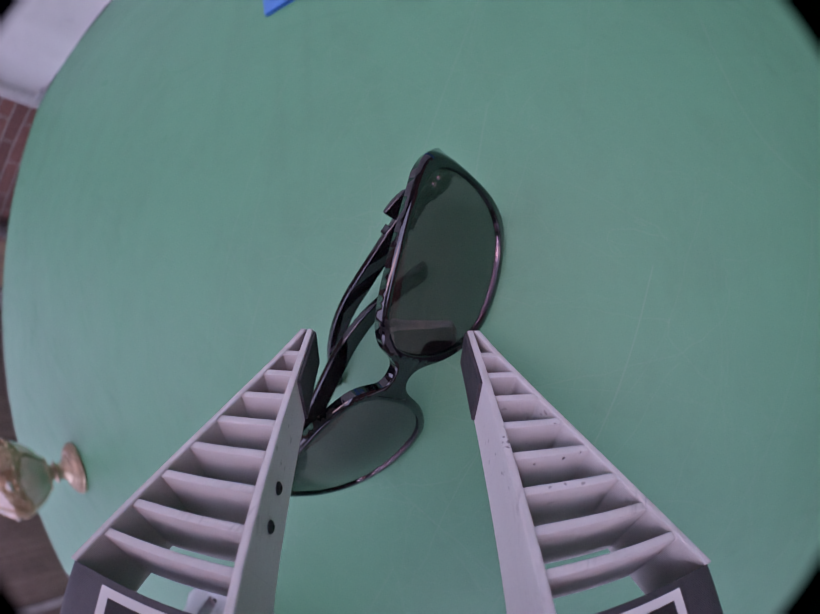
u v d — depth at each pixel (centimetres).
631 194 12.8
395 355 10.6
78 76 38.9
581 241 13.5
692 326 11.7
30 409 35.0
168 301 20.7
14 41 30.0
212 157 20.3
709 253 11.5
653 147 12.4
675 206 12.1
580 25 13.5
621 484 6.5
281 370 10.1
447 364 14.9
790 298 9.7
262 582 5.5
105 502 24.6
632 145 12.8
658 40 12.0
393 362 10.8
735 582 8.7
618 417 12.6
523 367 14.0
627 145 12.9
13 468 16.7
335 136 17.3
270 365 10.2
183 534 5.9
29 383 34.7
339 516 16.1
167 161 22.1
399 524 15.1
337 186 17.1
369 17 17.4
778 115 9.5
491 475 8.5
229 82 20.6
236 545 5.9
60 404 28.5
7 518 166.1
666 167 12.3
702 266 11.6
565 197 13.7
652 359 12.3
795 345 9.5
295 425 9.4
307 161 17.7
